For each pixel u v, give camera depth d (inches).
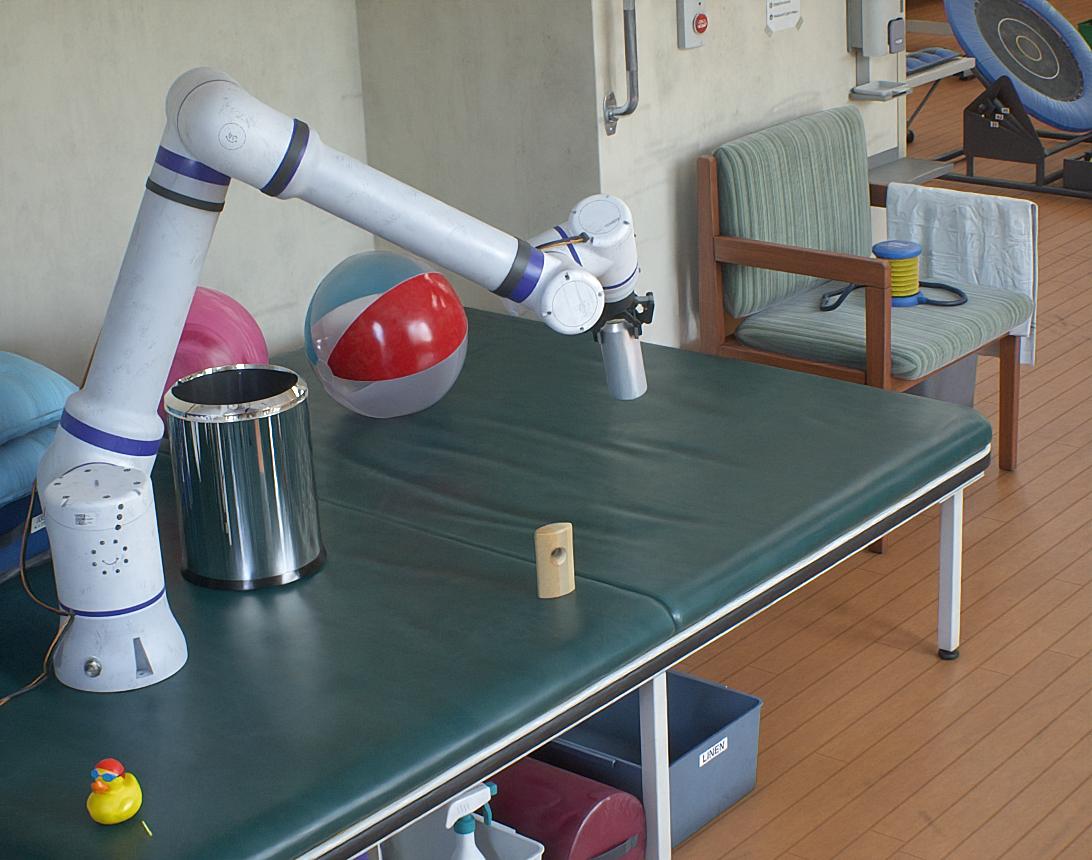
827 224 190.49
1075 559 176.43
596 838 128.59
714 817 140.50
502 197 185.61
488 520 140.39
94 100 170.90
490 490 145.32
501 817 130.65
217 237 183.77
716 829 139.40
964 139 299.20
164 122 176.87
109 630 118.87
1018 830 136.24
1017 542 180.68
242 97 115.94
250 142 115.27
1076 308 243.47
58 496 117.63
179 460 131.00
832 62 200.76
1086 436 203.76
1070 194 290.34
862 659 161.66
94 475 120.48
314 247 192.81
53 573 136.31
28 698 119.09
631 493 143.19
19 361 134.15
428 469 149.97
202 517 131.12
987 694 154.66
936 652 161.86
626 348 140.20
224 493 129.92
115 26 171.04
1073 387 217.51
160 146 121.56
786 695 156.92
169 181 120.73
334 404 165.01
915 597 171.61
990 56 297.28
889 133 210.93
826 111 192.30
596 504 141.75
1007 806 139.25
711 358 169.60
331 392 160.11
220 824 104.33
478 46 182.23
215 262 184.14
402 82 189.73
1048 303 245.98
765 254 179.30
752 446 150.28
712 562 131.34
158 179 121.15
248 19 181.67
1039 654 160.18
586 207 129.12
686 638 127.72
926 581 174.42
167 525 143.03
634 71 173.21
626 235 128.25
